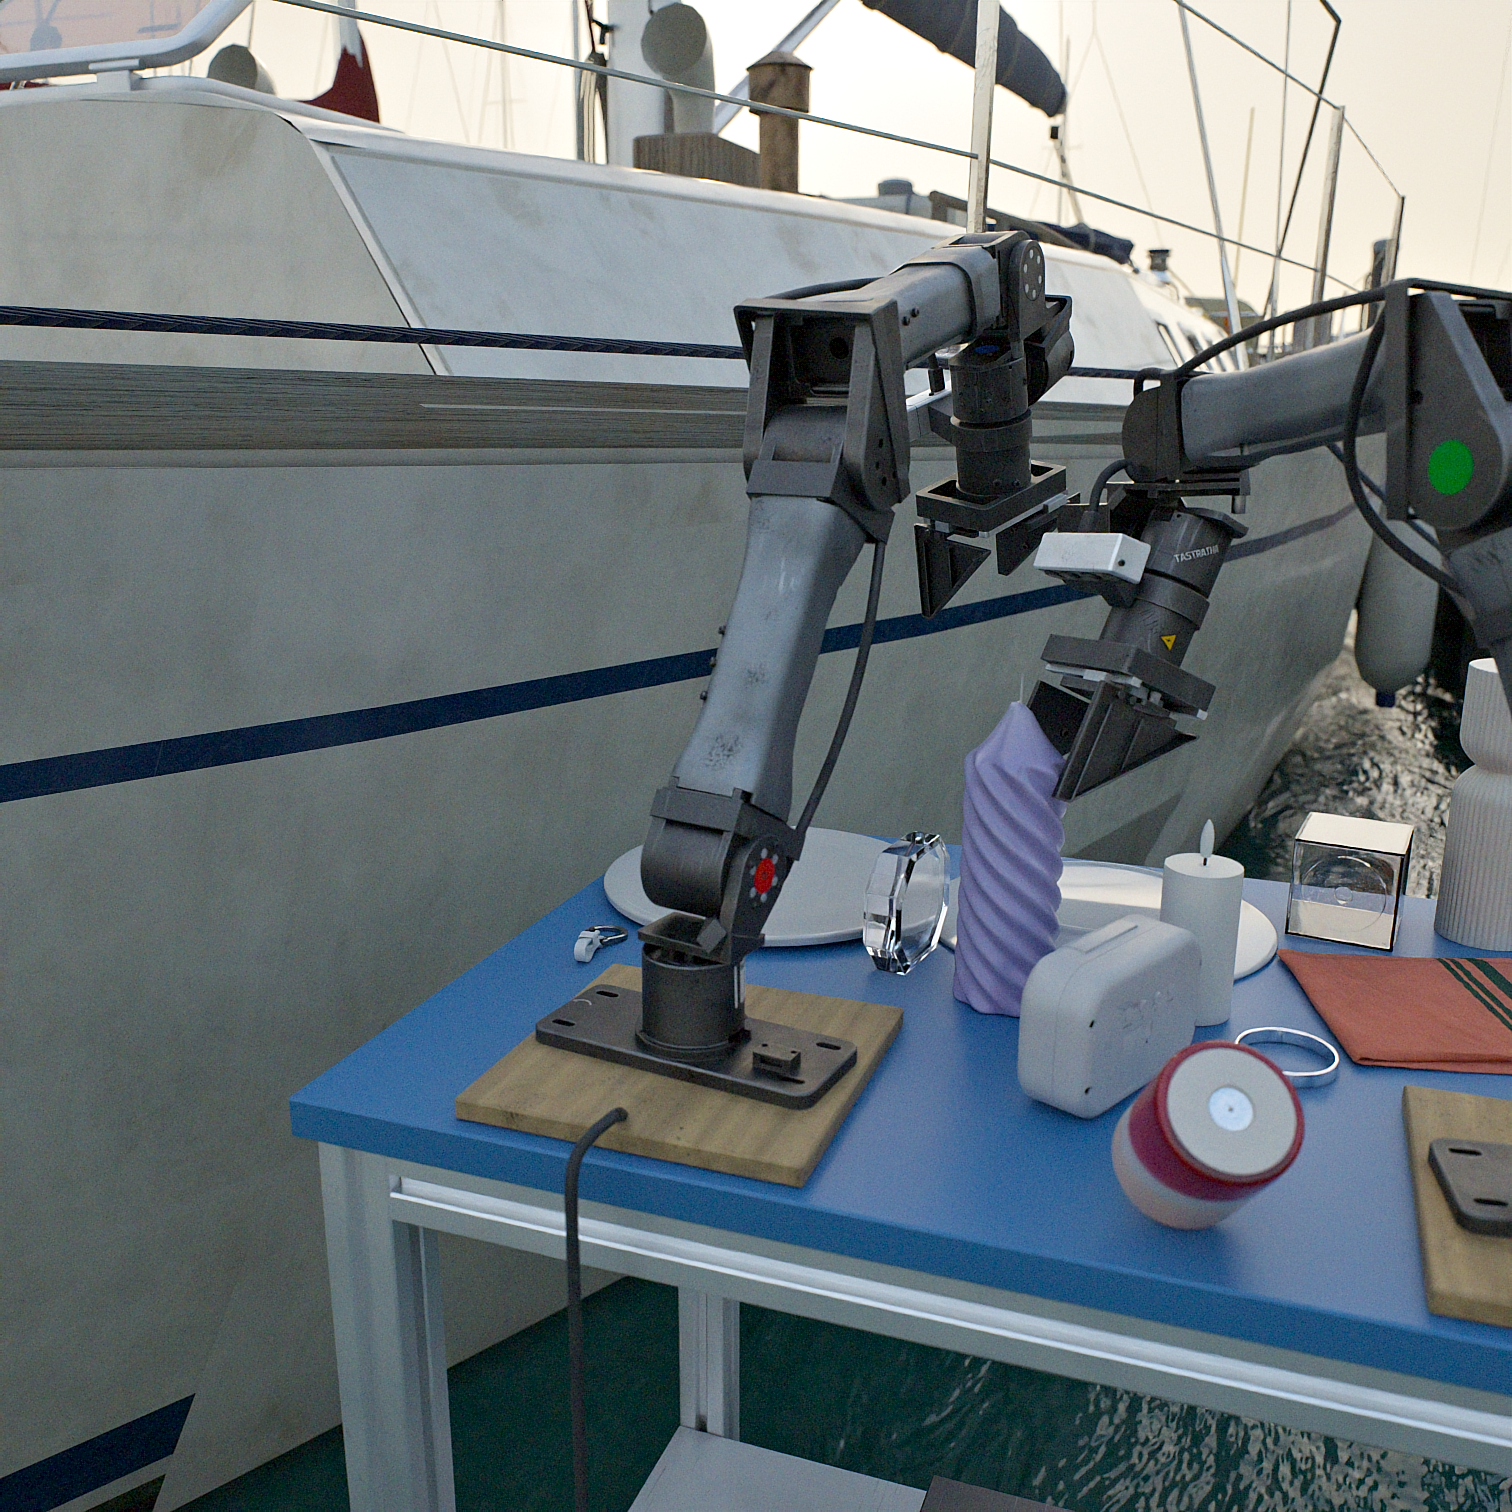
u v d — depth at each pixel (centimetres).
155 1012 127.5
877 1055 87.3
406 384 117.6
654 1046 84.0
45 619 105.6
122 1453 155.7
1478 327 75.7
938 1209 72.9
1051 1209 72.9
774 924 107.2
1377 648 469.9
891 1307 74.3
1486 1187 70.5
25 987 118.3
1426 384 71.6
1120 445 202.5
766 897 84.1
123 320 115.0
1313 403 80.4
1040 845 91.8
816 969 102.3
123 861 118.8
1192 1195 66.5
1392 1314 64.7
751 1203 74.4
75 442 102.2
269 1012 135.7
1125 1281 68.1
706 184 256.9
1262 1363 67.8
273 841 127.2
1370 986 98.6
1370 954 105.2
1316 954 104.1
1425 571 78.4
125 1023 126.0
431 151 208.2
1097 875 115.5
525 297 210.3
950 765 202.1
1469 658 611.0
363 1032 145.1
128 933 122.1
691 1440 147.2
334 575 119.2
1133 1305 68.3
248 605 115.4
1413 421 72.6
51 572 104.6
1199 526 92.8
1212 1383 68.9
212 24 205.9
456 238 204.5
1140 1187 69.9
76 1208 131.7
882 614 173.9
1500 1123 78.6
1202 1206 67.3
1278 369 82.6
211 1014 131.5
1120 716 91.7
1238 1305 66.4
